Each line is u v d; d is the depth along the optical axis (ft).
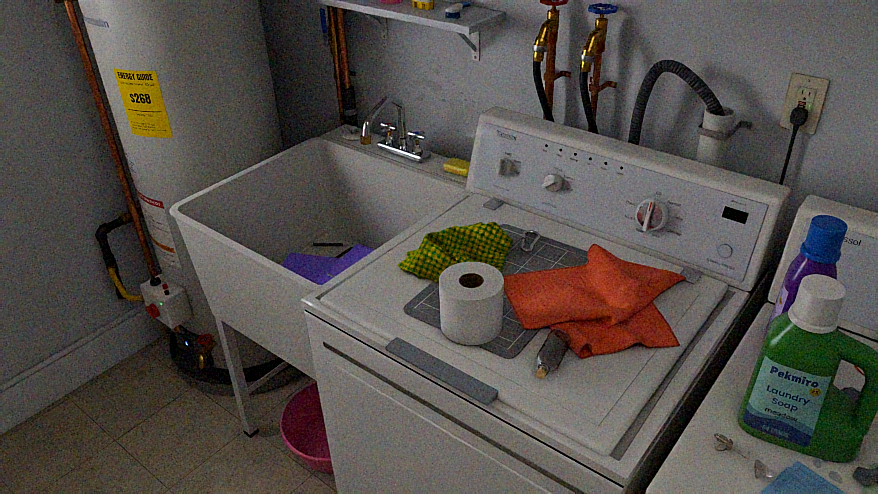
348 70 6.806
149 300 7.300
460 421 3.878
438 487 4.376
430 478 4.388
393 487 4.781
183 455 7.131
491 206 5.185
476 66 5.953
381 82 6.777
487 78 5.938
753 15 4.369
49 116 6.788
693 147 5.039
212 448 7.199
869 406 3.094
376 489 4.970
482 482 4.017
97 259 7.711
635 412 3.498
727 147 4.678
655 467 3.708
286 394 7.814
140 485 6.832
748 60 4.515
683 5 4.618
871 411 3.102
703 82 4.567
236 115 6.356
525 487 3.762
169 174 6.436
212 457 7.102
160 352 8.451
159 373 8.146
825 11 4.103
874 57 4.050
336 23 6.795
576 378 3.692
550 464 3.541
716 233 4.382
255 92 6.467
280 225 6.734
